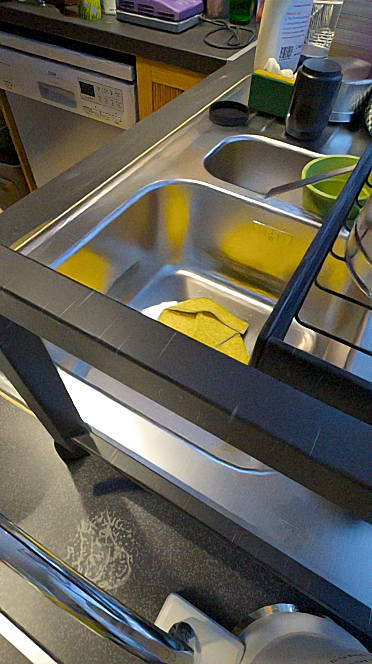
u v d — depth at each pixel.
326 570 0.246
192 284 0.628
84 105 1.127
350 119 0.660
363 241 0.176
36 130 1.333
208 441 0.464
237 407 0.090
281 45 0.707
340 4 0.763
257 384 0.094
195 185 0.527
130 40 0.916
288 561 0.216
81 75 1.062
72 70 1.068
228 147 0.614
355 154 0.602
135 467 0.245
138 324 0.104
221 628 0.200
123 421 0.304
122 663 0.216
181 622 0.192
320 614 0.229
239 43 0.897
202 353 0.099
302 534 0.258
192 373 0.095
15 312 0.118
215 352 0.099
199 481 0.277
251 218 0.517
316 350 0.546
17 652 0.217
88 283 0.481
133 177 0.525
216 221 0.552
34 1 1.069
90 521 0.260
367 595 0.238
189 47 0.875
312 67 0.551
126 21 0.983
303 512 0.267
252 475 0.281
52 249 0.427
